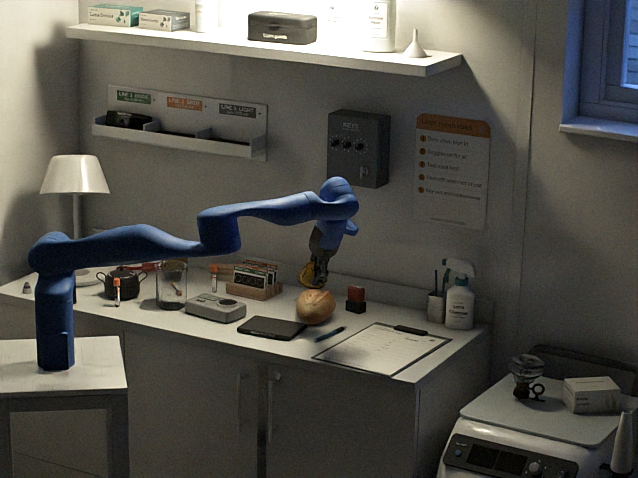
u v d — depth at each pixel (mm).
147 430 4116
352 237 4217
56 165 4216
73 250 3551
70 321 3657
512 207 3965
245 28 4204
